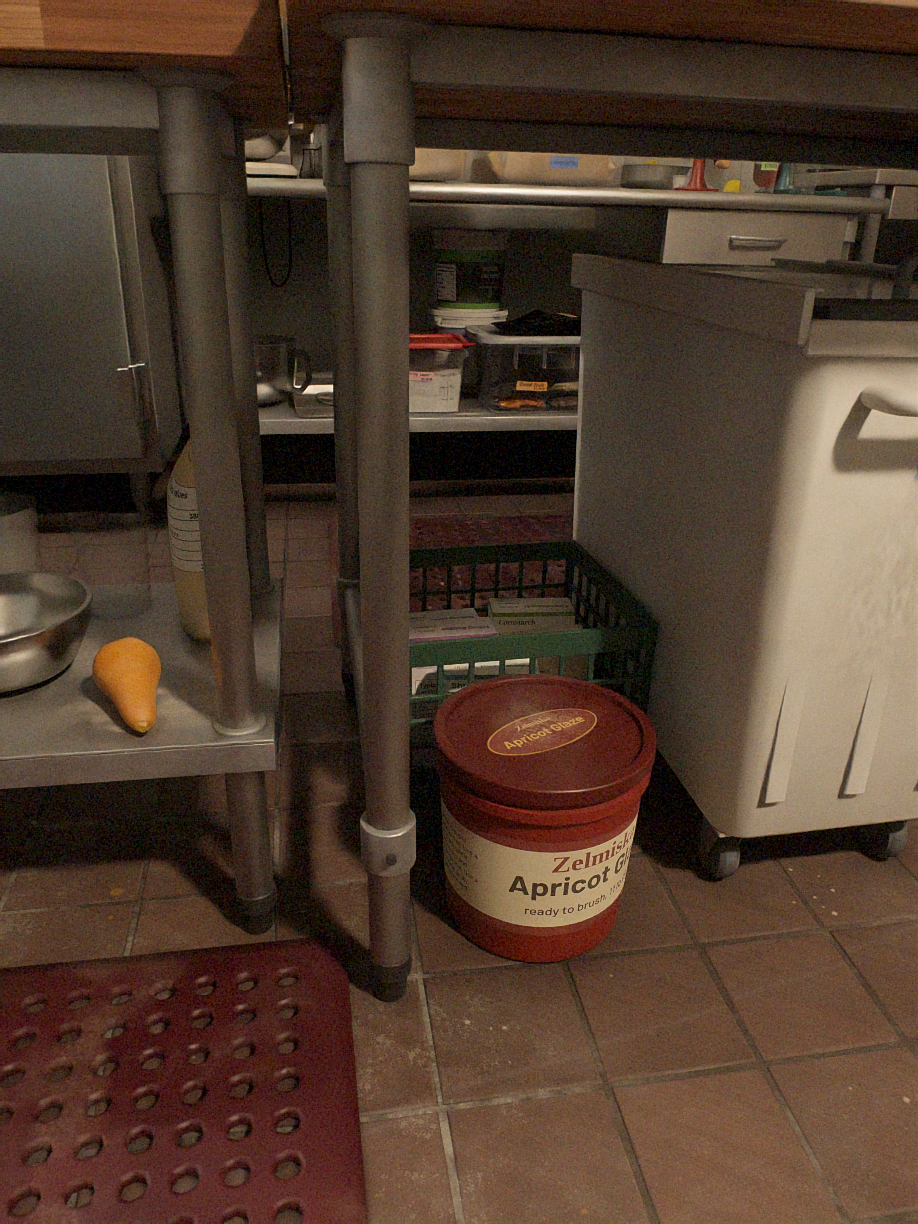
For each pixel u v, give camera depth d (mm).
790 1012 918
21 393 2008
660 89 609
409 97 587
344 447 1295
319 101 1001
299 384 2806
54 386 2013
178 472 1013
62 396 2025
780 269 1366
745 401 881
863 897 1077
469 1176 753
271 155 2133
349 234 1180
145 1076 818
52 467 2147
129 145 977
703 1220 721
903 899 1075
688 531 1037
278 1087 826
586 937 971
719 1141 785
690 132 1199
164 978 924
